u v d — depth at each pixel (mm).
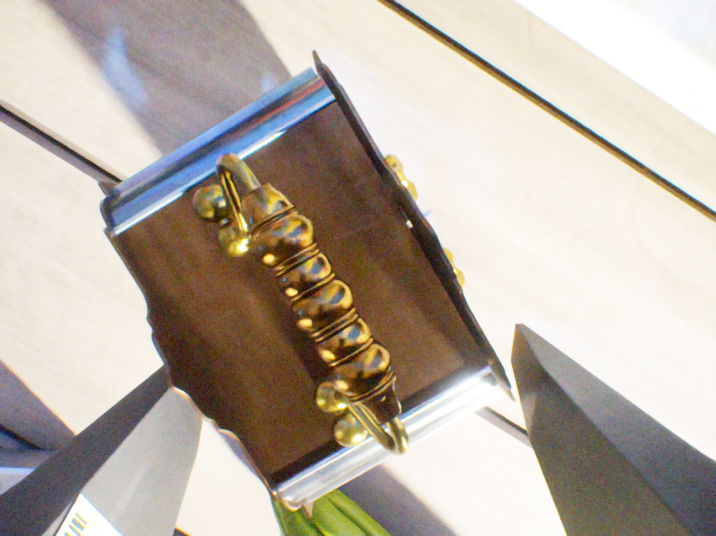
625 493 62
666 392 197
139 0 183
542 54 185
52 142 193
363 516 182
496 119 187
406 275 89
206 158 88
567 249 191
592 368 196
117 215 88
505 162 188
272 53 185
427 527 203
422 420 92
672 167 189
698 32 122
